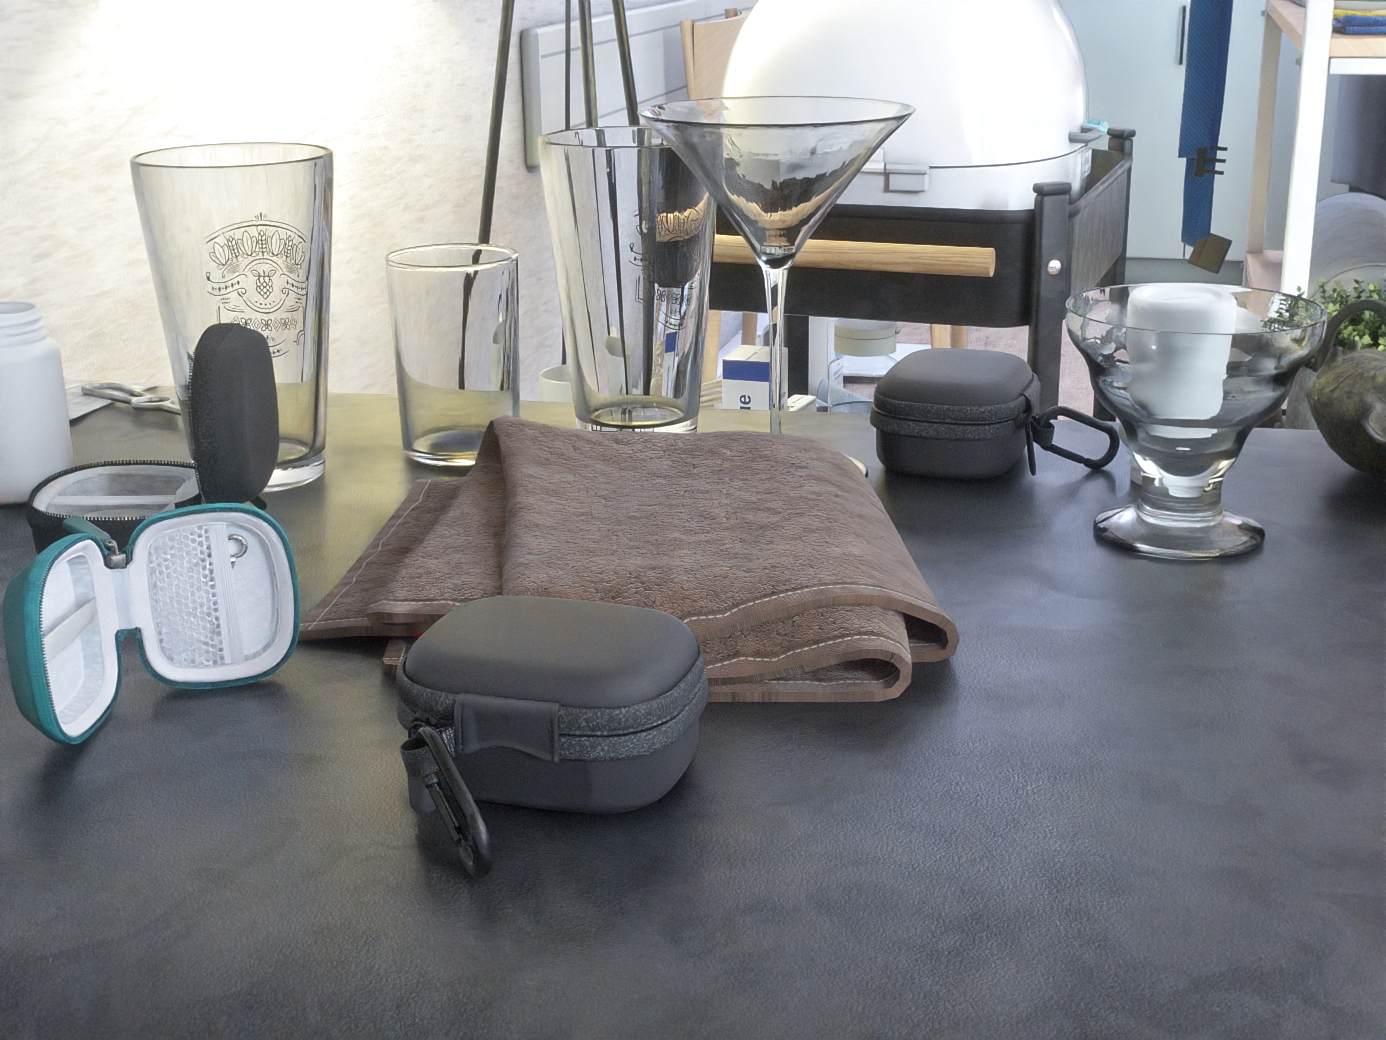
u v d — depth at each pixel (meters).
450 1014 0.455
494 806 0.545
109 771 0.574
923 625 0.665
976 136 1.427
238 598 0.635
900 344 4.282
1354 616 0.682
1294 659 0.643
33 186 1.409
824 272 1.449
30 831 0.538
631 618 0.562
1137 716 0.598
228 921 0.491
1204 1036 0.436
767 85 1.471
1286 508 0.803
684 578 0.639
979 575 0.728
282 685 0.636
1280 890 0.493
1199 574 0.726
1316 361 0.860
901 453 0.851
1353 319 1.659
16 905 0.502
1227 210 4.824
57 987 0.471
